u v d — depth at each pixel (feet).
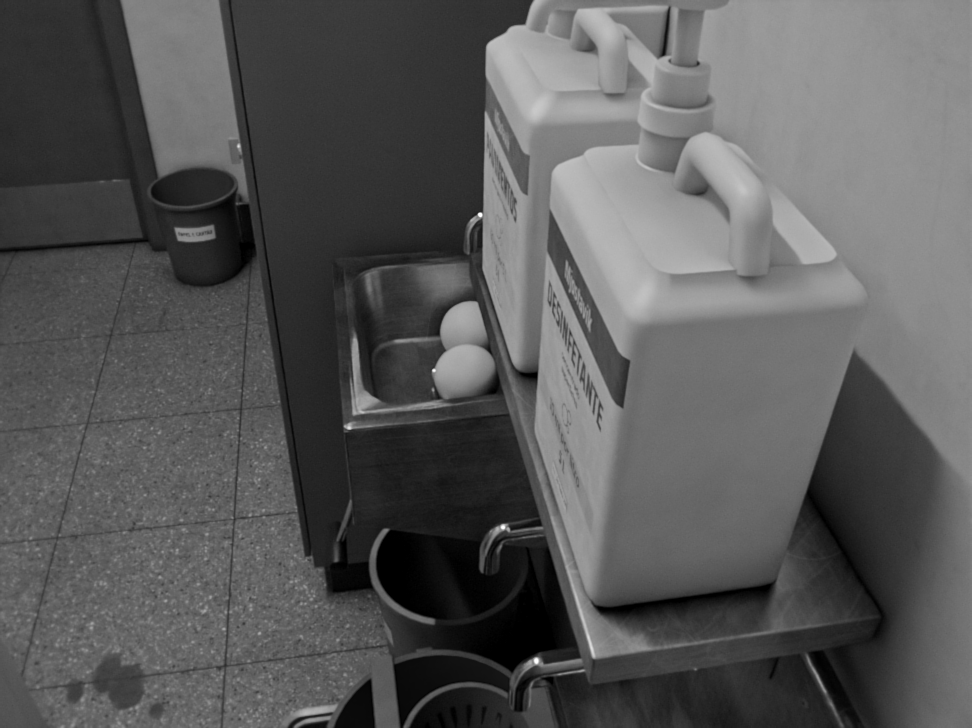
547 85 2.160
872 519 1.970
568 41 2.423
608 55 2.110
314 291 4.826
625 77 2.140
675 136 1.731
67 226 9.943
